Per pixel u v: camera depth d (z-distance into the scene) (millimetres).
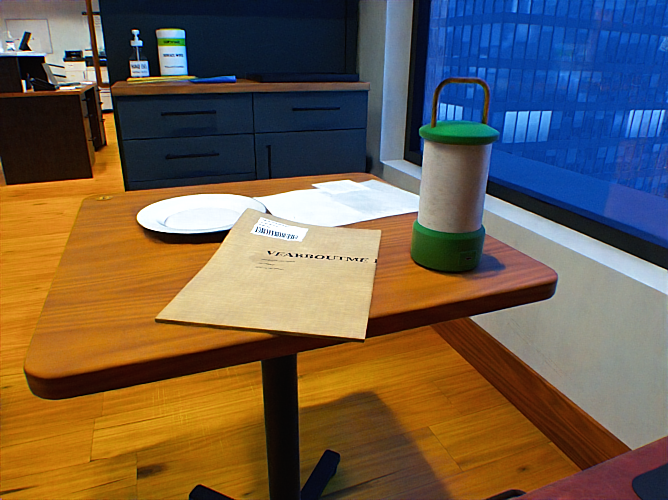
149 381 420
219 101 1688
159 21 1853
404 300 516
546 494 567
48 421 1350
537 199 1432
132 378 413
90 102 5000
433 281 561
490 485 1169
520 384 1402
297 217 758
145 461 1226
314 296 514
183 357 424
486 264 609
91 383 400
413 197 884
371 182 987
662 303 968
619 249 1183
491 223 1469
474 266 587
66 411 1392
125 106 1586
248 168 1815
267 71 2072
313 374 1585
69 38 8650
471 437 1323
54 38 8563
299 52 2090
